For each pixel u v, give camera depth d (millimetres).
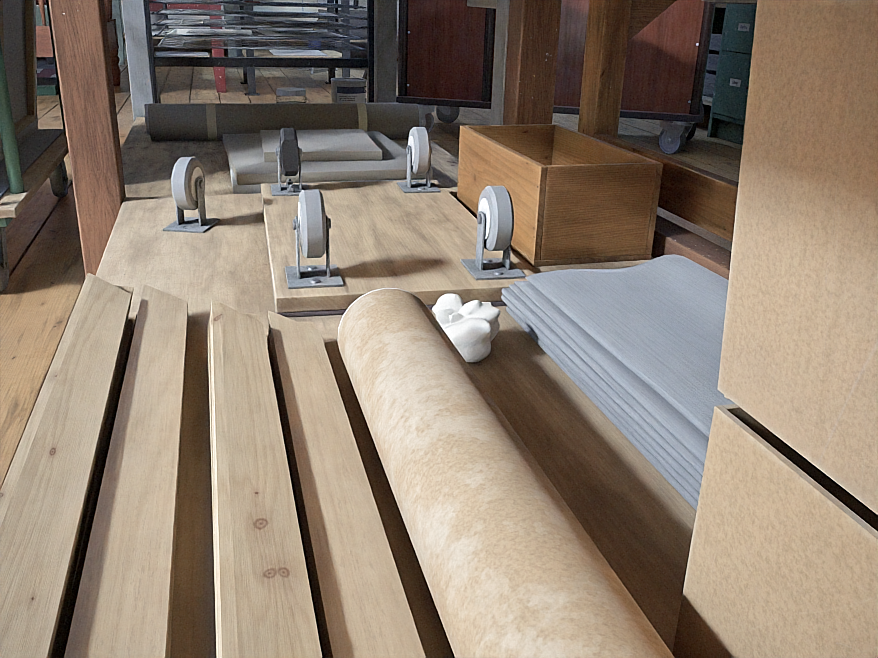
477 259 975
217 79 4563
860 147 275
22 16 2068
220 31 3006
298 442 567
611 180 1058
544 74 1427
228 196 1388
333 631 400
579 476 607
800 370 321
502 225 922
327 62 2809
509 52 1451
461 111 4144
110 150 1297
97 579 431
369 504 510
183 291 951
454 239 1096
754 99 326
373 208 1240
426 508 454
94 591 423
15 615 386
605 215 1074
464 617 382
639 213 1086
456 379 557
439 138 3353
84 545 498
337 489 519
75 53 1236
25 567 417
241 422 557
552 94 1444
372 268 972
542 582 366
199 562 505
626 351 716
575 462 625
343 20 4511
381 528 488
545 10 1388
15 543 431
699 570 406
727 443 376
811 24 290
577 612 347
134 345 711
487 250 1053
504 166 1147
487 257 1025
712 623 398
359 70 6115
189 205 1174
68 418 559
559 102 3173
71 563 444
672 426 608
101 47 1242
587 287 862
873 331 280
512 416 691
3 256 1546
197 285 971
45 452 515
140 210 1286
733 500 374
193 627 454
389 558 463
